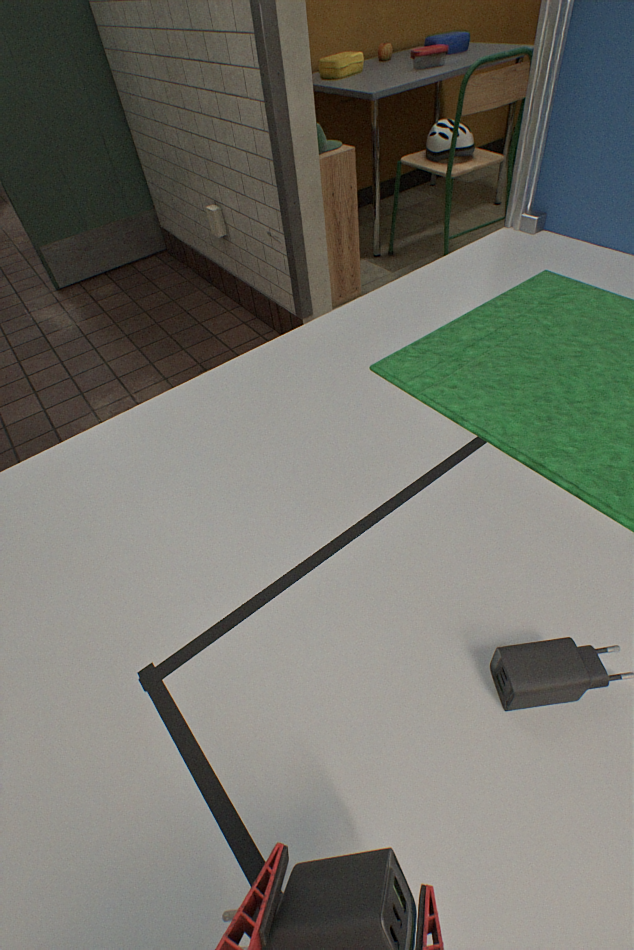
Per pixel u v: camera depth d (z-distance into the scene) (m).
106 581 0.441
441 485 0.478
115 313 2.558
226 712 0.354
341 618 0.395
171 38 1.796
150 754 0.340
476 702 0.342
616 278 0.707
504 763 0.316
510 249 0.800
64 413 2.013
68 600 0.431
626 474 0.460
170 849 0.303
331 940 0.196
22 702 0.374
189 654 0.386
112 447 0.564
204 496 0.499
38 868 0.303
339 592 0.411
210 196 2.172
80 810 0.322
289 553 0.442
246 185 1.872
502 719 0.334
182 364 2.172
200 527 0.472
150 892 0.290
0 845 0.313
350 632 0.386
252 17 1.387
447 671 0.359
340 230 2.157
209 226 2.339
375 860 0.218
